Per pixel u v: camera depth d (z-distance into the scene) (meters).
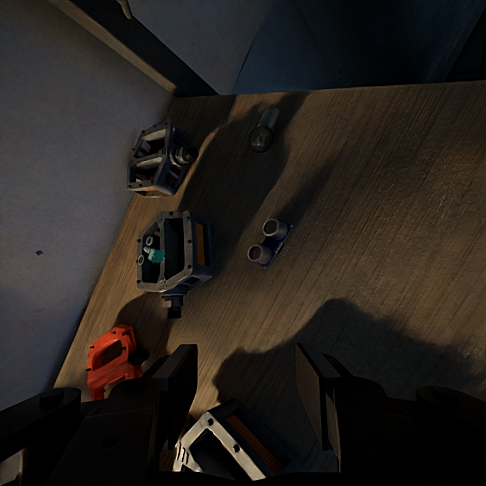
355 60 0.660
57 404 0.060
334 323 0.174
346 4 0.558
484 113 0.145
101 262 0.439
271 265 0.214
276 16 0.460
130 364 0.281
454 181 0.147
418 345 0.143
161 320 0.291
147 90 0.374
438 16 0.848
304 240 0.199
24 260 0.363
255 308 0.216
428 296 0.145
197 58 0.401
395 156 0.170
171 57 0.319
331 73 0.623
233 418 0.193
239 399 0.208
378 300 0.160
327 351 0.173
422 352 0.142
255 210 0.236
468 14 0.978
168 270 0.256
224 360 0.225
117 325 0.349
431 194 0.153
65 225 0.378
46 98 0.307
